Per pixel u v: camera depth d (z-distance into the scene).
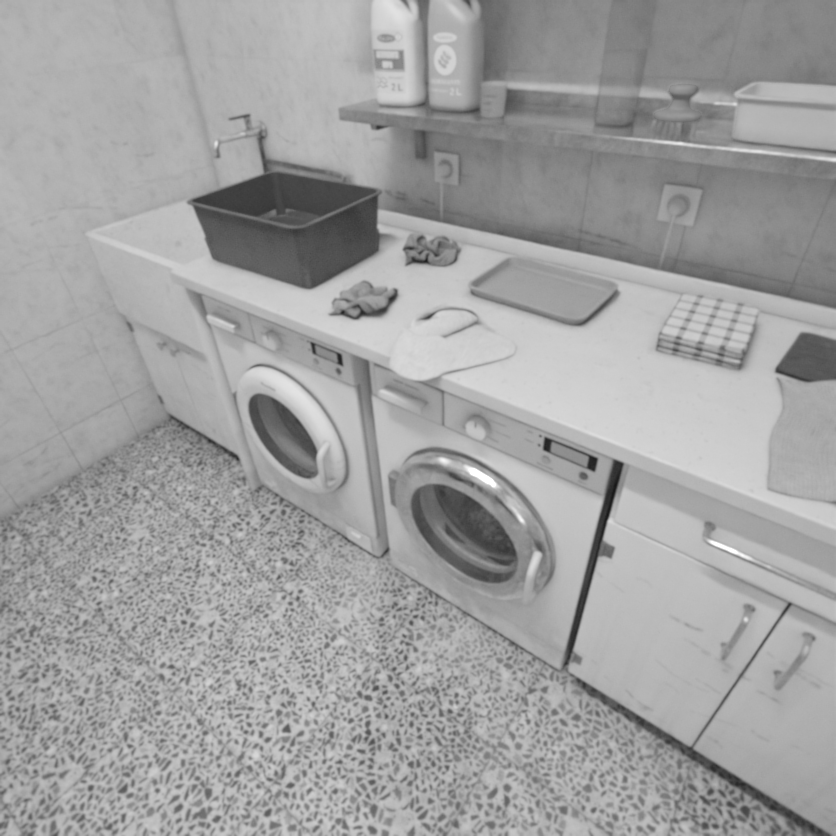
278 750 1.390
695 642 1.074
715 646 1.047
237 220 1.389
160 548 1.908
